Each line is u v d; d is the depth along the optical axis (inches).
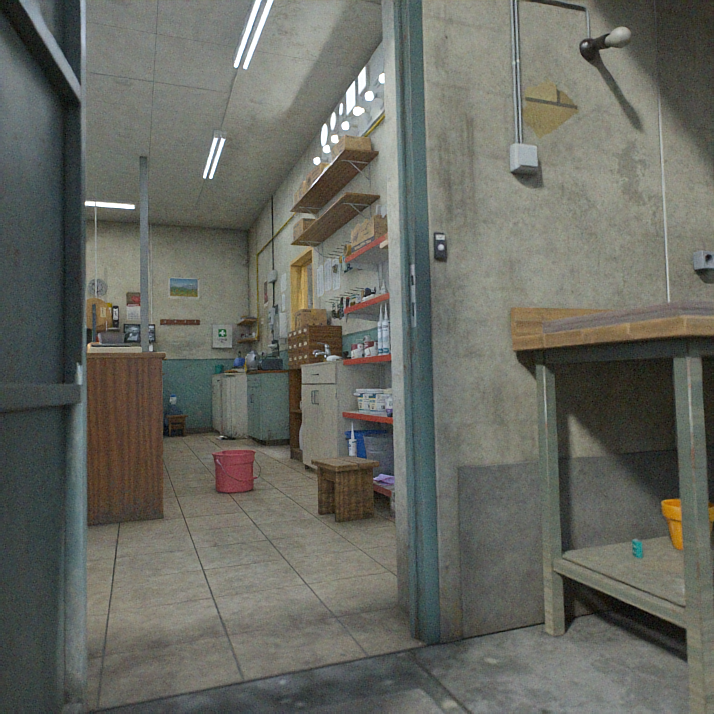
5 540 39.24
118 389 128.21
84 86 54.82
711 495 80.20
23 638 42.06
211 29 163.70
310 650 64.37
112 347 156.78
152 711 53.13
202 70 184.95
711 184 83.74
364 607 76.22
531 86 73.81
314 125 226.53
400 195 69.38
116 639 68.36
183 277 362.77
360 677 58.36
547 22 75.18
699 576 49.10
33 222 45.31
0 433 38.72
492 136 71.44
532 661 60.76
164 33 165.04
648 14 81.24
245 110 212.72
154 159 256.71
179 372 359.12
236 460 158.49
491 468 68.59
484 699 53.80
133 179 280.90
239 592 82.80
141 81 190.74
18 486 41.58
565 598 71.21
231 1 151.93
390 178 77.76
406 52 68.80
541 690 55.11
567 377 73.45
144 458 129.32
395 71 70.48
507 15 73.10
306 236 218.03
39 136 46.93
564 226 74.47
